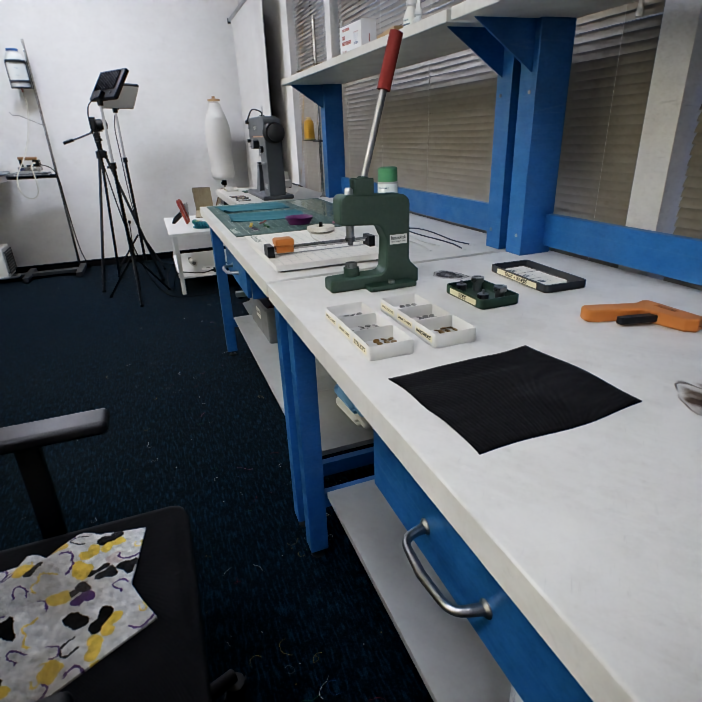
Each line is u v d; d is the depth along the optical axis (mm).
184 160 4833
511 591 408
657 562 393
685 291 999
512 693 706
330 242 1371
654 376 675
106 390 2433
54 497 905
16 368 2712
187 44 4524
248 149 4693
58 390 2453
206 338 3013
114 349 2907
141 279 4343
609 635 339
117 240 4867
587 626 345
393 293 1061
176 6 4402
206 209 2408
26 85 4109
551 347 774
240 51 4292
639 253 1072
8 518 1629
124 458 1907
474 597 547
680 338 788
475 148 1750
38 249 4662
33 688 635
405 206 1063
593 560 396
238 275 1869
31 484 882
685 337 791
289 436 1417
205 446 1960
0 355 2888
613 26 1197
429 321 845
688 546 407
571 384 658
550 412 597
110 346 2952
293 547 1465
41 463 876
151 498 1689
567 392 638
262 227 1864
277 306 1104
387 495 751
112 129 4543
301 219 1867
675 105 1042
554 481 485
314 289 1110
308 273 1239
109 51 4344
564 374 686
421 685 1092
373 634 1205
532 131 1209
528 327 854
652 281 1069
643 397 625
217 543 1491
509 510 450
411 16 1499
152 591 766
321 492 1342
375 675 1115
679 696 303
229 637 1212
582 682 345
